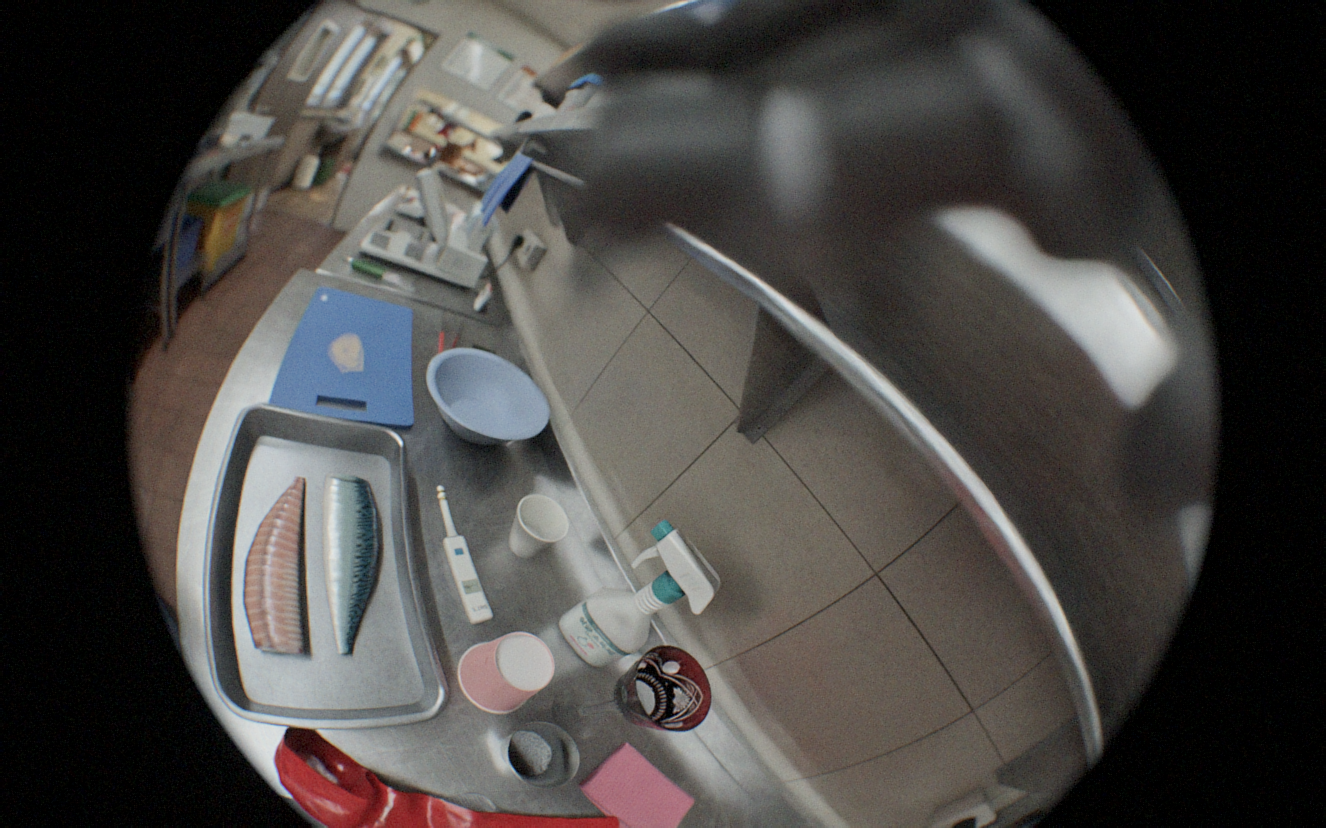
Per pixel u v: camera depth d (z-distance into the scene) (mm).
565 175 277
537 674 218
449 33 878
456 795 106
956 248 65
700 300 464
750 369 285
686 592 285
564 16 1047
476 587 315
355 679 136
